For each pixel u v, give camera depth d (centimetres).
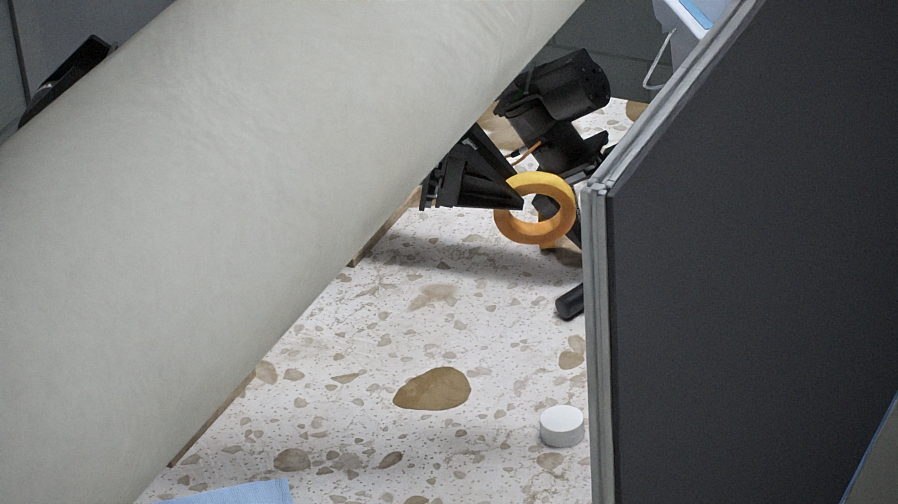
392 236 286.9
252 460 249.0
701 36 255.7
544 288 274.5
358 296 275.6
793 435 212.3
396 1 33.6
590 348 161.6
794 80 189.1
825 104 199.8
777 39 182.2
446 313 271.2
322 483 244.8
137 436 27.5
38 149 29.1
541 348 263.7
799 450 215.6
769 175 187.7
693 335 176.7
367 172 32.2
